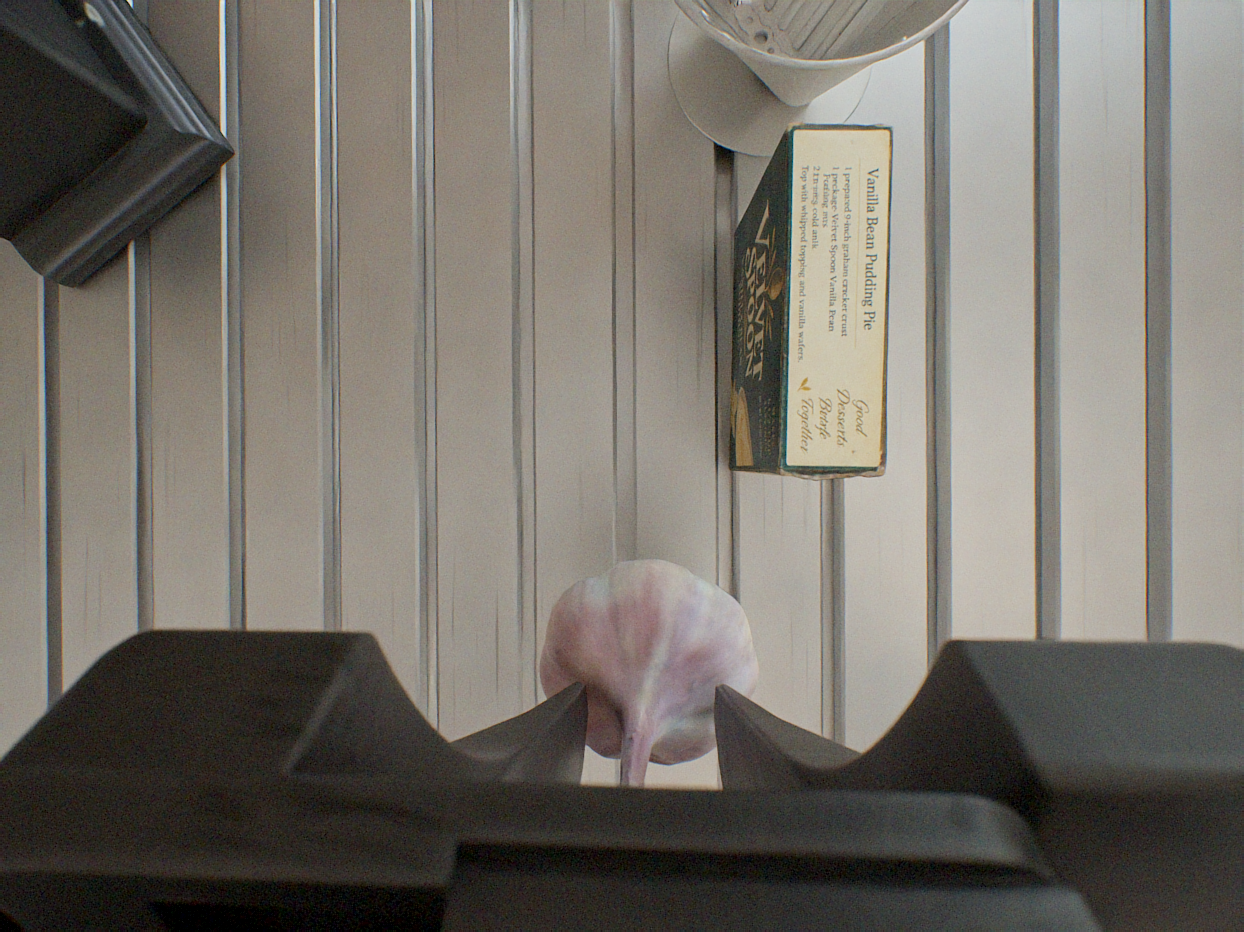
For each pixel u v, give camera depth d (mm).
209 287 292
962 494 272
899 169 273
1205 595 266
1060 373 269
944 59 273
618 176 292
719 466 290
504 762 78
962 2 191
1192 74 265
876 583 274
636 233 280
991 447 271
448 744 59
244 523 304
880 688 274
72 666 297
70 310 296
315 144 289
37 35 225
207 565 293
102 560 296
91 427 296
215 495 292
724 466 290
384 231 287
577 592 162
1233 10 264
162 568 294
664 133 279
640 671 145
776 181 198
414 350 286
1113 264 267
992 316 271
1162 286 269
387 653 287
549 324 282
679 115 278
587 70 281
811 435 190
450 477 285
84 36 273
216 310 292
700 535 279
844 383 189
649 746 135
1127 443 267
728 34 227
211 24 292
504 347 284
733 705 120
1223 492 265
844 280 188
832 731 287
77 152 262
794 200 187
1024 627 270
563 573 282
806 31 263
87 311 296
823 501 287
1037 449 281
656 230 279
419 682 288
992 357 271
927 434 274
